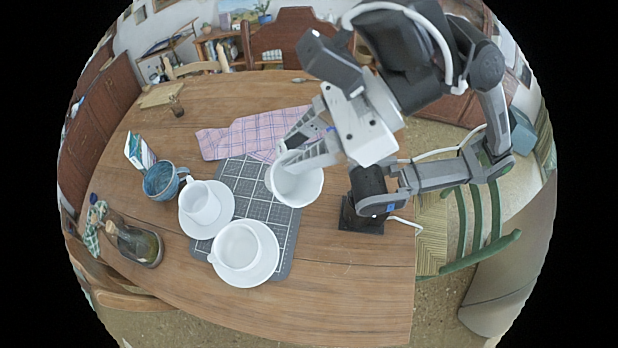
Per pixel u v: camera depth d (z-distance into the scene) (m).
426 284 1.017
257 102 0.678
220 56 0.772
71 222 0.981
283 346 0.887
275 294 0.390
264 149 0.565
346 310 0.368
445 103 1.410
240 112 0.657
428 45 0.123
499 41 0.815
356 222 0.425
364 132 0.180
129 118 0.720
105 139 1.526
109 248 0.417
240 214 0.477
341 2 1.220
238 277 0.392
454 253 1.091
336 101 0.209
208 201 0.409
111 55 1.320
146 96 0.770
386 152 0.193
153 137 0.631
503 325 0.426
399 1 0.103
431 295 0.978
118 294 0.257
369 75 0.170
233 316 0.363
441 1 0.747
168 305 0.435
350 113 0.194
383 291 0.383
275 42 0.751
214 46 1.498
